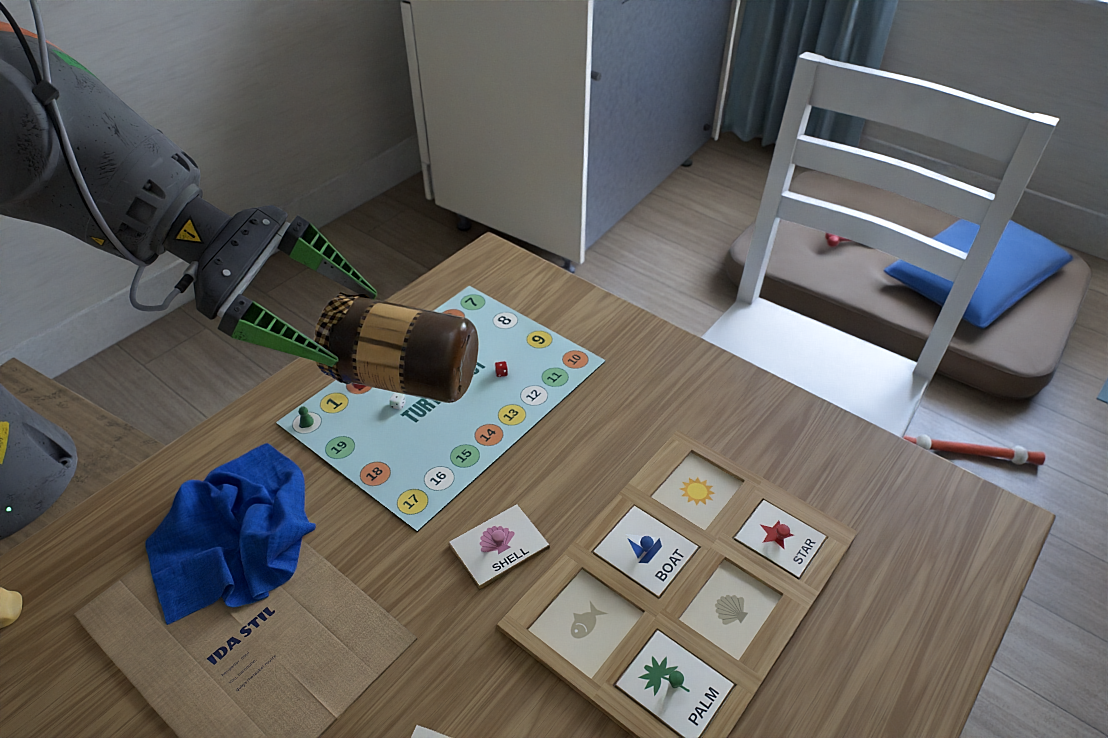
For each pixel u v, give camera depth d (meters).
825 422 1.020
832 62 1.320
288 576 0.852
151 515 0.918
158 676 0.779
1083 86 2.293
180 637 0.808
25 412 1.127
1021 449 1.901
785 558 0.864
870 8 2.493
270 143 2.342
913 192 1.352
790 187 2.580
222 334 2.251
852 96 1.329
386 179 2.759
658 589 0.837
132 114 0.602
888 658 0.797
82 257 2.054
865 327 2.163
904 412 1.429
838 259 2.298
